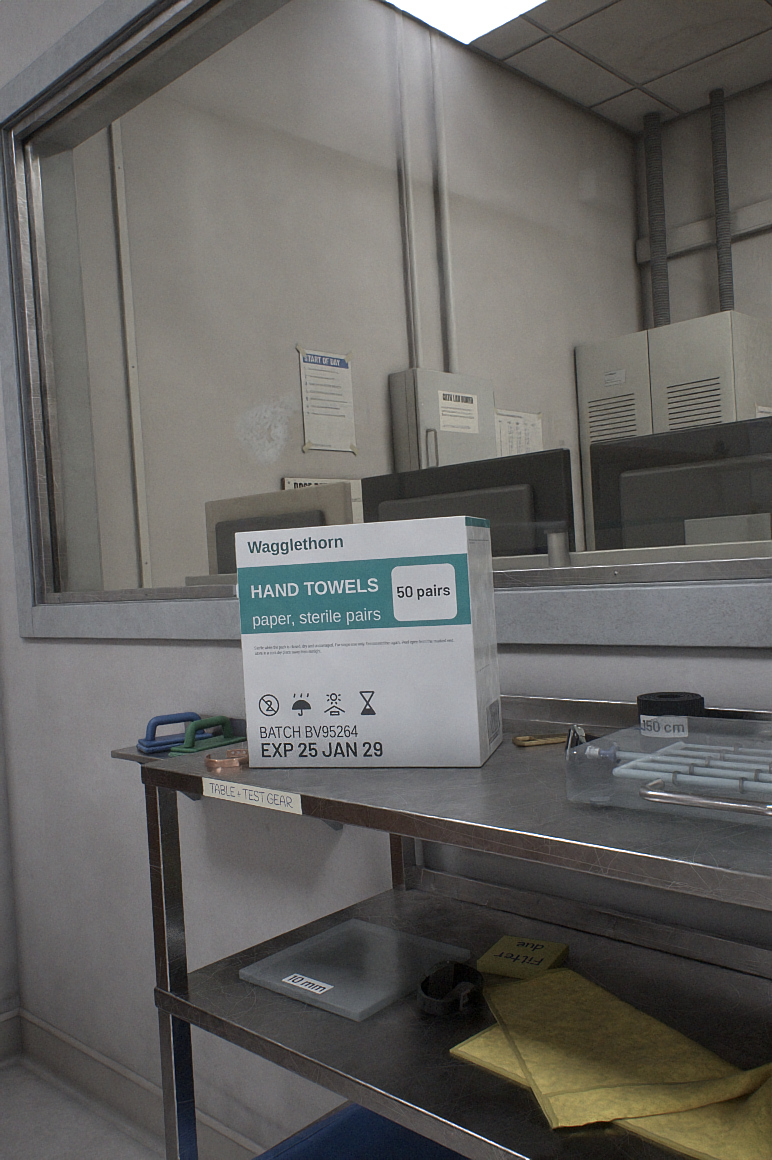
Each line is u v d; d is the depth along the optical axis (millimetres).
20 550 2097
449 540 930
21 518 2086
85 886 2000
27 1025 2204
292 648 977
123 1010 1920
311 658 972
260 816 1593
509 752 992
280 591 979
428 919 1203
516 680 1222
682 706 943
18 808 2191
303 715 976
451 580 931
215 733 1660
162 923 1043
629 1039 872
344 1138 1142
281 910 1567
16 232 2073
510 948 1070
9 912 2221
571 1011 931
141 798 1838
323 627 968
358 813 822
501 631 1219
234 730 1623
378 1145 1140
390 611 948
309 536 969
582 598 1135
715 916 1056
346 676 962
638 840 667
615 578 1127
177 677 1737
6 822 2222
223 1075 1699
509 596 1208
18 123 2040
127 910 1892
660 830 688
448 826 754
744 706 1021
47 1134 1911
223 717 1562
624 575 1119
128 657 1845
